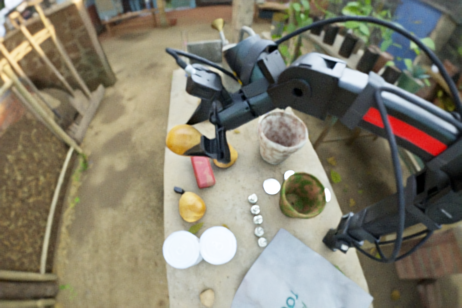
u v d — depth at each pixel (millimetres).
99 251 901
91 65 1625
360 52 1009
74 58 1464
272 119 543
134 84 1957
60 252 847
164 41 2813
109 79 1861
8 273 407
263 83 218
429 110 93
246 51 199
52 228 884
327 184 530
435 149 107
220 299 348
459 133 84
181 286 363
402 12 1361
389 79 609
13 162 642
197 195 509
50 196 935
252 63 198
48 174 946
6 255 455
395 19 1521
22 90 677
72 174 1220
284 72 179
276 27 1552
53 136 1034
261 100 236
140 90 1877
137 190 1169
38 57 1254
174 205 489
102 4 3088
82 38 1324
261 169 563
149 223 1042
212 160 579
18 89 649
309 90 167
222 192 516
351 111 156
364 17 119
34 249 671
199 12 4305
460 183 91
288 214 435
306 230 447
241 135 643
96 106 1694
